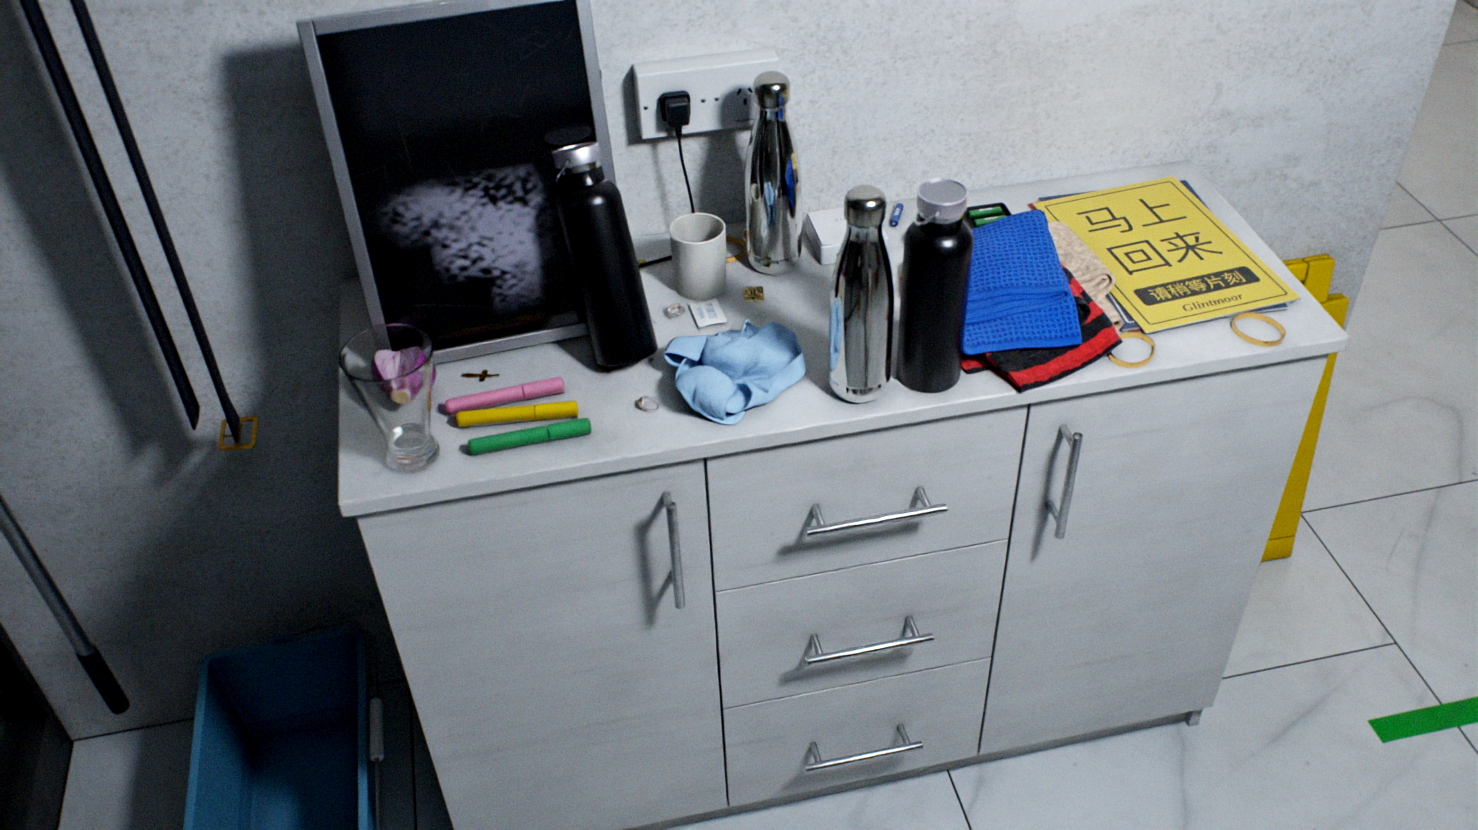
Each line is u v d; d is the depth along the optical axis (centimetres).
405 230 150.7
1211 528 179.6
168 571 198.0
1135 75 179.5
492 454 147.0
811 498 158.8
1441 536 244.8
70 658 204.8
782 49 165.6
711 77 162.2
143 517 190.5
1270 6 177.2
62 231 160.1
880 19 165.9
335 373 181.9
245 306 172.2
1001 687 192.8
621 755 183.1
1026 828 202.0
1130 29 174.7
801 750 191.8
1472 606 232.4
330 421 186.9
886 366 149.6
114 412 178.1
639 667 171.9
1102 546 176.9
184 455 185.1
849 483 158.6
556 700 172.5
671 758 186.1
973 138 180.2
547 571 156.9
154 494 188.3
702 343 156.1
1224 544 182.6
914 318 147.2
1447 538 244.4
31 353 169.7
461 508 147.5
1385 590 235.5
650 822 195.1
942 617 179.2
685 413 151.5
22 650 201.6
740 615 169.7
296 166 161.4
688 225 167.0
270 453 188.2
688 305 166.5
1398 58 187.3
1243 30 178.7
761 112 157.3
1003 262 158.7
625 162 170.9
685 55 163.2
